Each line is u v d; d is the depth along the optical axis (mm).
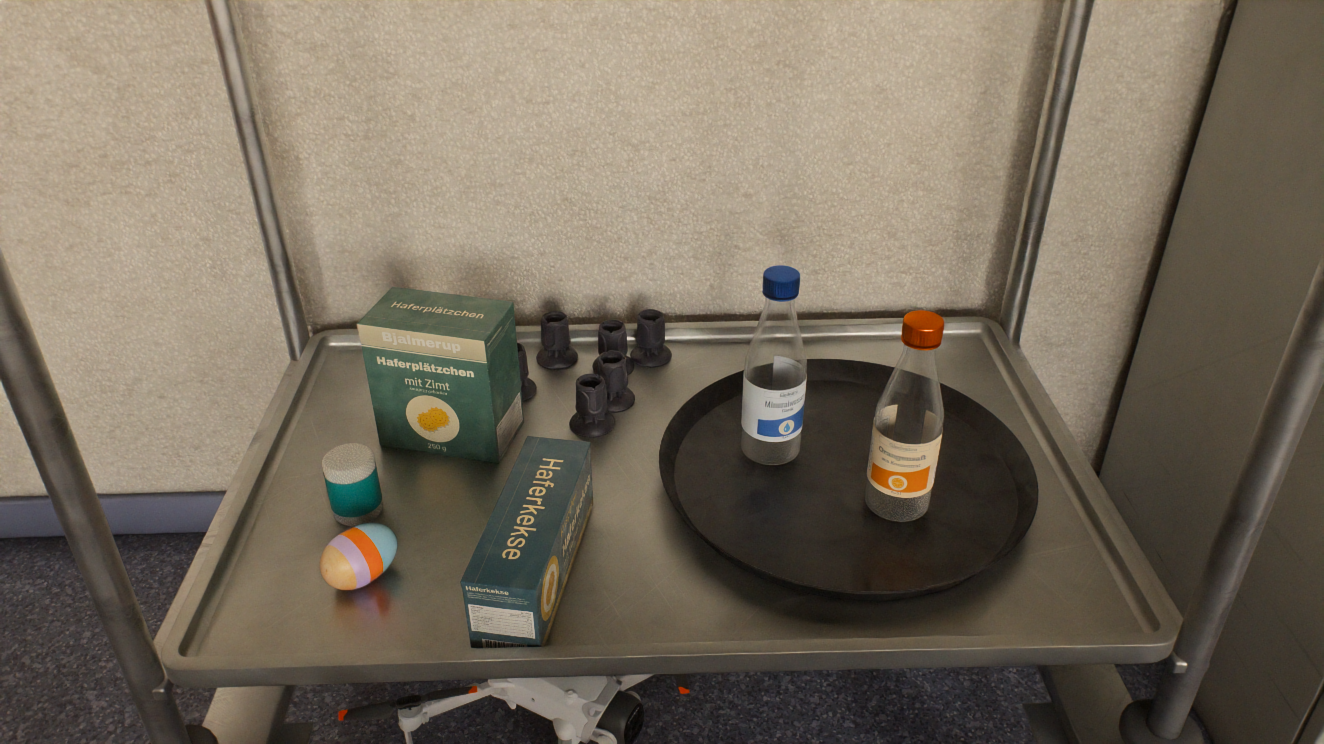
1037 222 1072
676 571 855
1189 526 1104
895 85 1060
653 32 1024
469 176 1100
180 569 1288
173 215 1116
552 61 1037
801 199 1125
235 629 807
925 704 1112
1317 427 897
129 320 1183
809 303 1195
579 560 866
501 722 1096
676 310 1195
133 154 1078
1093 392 1274
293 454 988
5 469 1292
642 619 812
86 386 1230
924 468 865
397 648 790
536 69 1041
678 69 1045
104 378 1224
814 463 964
